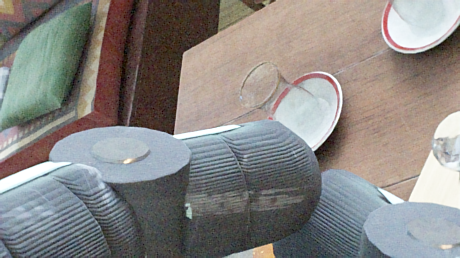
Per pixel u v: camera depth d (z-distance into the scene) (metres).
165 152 0.108
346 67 0.844
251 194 0.111
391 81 0.783
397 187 0.716
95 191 0.095
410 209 0.124
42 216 0.088
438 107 0.721
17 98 2.113
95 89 2.016
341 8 0.895
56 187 0.093
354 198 0.128
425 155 0.707
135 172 0.101
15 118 2.138
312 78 0.852
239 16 2.430
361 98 0.804
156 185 0.100
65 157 0.104
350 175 0.139
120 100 2.089
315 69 0.880
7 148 2.251
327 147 0.810
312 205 0.119
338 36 0.876
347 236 0.122
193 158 0.109
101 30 2.146
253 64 0.974
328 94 0.833
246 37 1.012
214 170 0.109
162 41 2.245
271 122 0.123
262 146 0.115
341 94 0.802
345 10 0.888
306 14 0.939
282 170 0.114
